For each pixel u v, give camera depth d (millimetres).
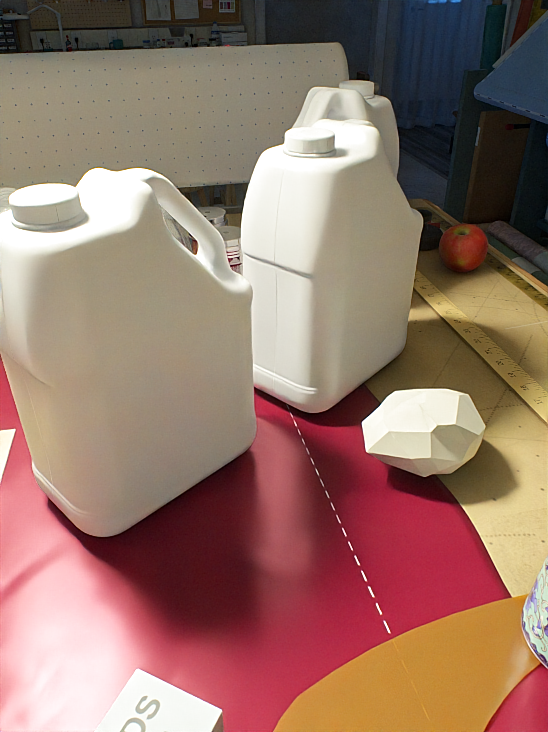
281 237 522
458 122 2873
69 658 402
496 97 2582
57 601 439
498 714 368
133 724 342
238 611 430
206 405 484
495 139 3370
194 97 1053
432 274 905
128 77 1028
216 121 1079
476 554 469
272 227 525
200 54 1059
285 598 439
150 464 464
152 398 438
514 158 3455
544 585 380
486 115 3286
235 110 1076
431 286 859
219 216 815
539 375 677
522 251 2939
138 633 417
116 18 4732
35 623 424
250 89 1066
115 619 426
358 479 541
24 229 372
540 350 721
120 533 492
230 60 1060
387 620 423
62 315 368
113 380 405
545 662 389
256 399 644
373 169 523
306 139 495
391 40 5257
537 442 581
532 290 855
